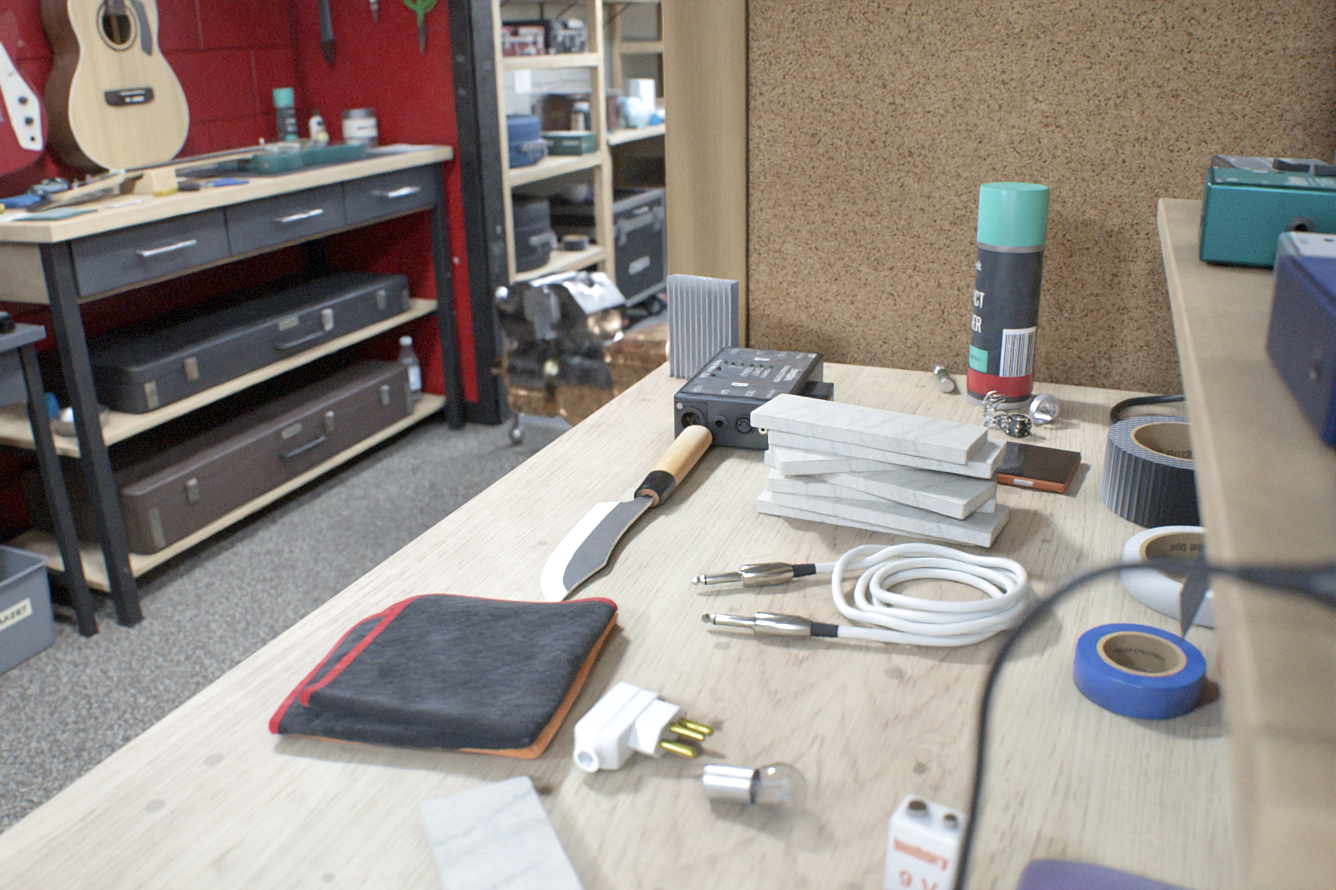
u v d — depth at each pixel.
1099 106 0.960
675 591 0.653
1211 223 0.535
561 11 4.916
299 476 2.911
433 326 3.529
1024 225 0.892
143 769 0.497
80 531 2.527
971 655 0.575
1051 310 1.039
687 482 0.813
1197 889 0.405
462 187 3.294
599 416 0.962
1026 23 0.961
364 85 3.328
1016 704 0.530
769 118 1.085
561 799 0.474
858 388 1.018
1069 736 0.504
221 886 0.424
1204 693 0.531
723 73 1.081
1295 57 0.882
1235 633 0.213
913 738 0.508
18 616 2.176
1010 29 0.968
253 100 3.231
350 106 3.374
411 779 0.489
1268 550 0.242
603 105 4.013
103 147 2.582
